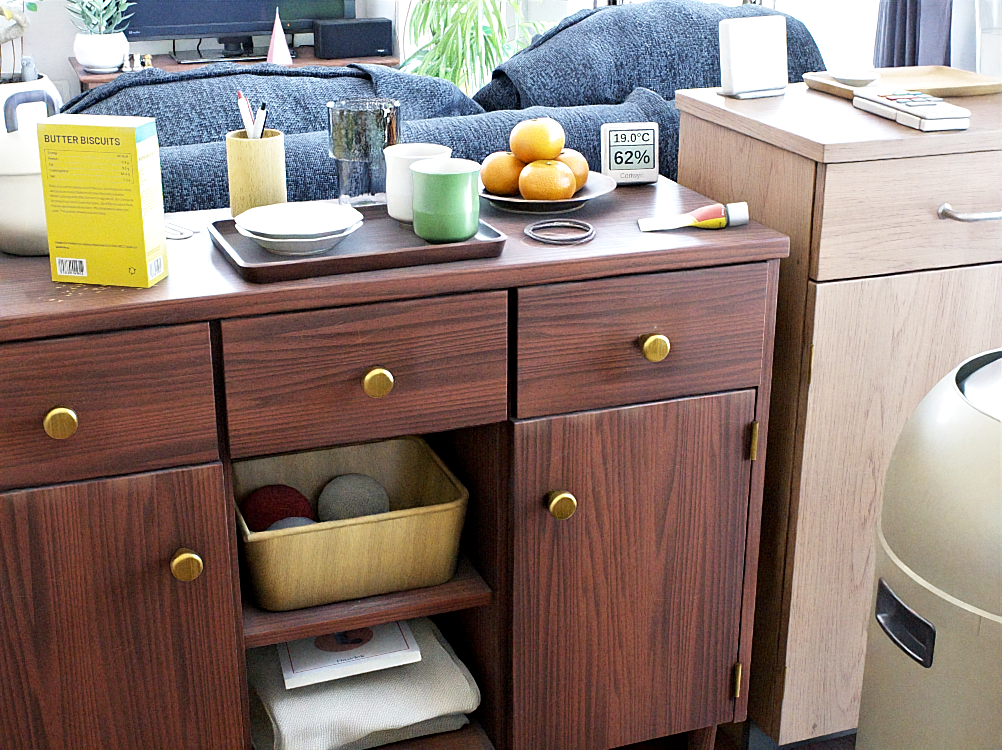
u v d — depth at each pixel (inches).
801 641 66.95
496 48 154.26
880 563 50.77
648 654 64.61
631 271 57.56
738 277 59.63
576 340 57.96
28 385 50.88
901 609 50.48
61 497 52.67
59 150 51.54
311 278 53.90
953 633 47.06
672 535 62.86
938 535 46.95
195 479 54.27
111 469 52.98
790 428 63.96
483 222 58.53
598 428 59.71
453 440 64.99
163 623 55.79
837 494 64.76
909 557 48.51
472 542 64.13
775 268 60.16
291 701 61.94
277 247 55.27
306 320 53.70
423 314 55.26
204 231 60.23
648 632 64.19
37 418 51.39
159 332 51.90
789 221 61.92
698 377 60.59
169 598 55.53
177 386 52.81
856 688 69.20
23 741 55.39
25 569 53.11
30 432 51.47
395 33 178.97
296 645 64.44
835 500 64.83
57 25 178.07
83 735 56.20
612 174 67.40
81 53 164.59
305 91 77.53
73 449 52.23
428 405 56.63
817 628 67.03
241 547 60.40
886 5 101.94
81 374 51.41
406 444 67.94
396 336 55.18
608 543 61.82
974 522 45.76
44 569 53.37
